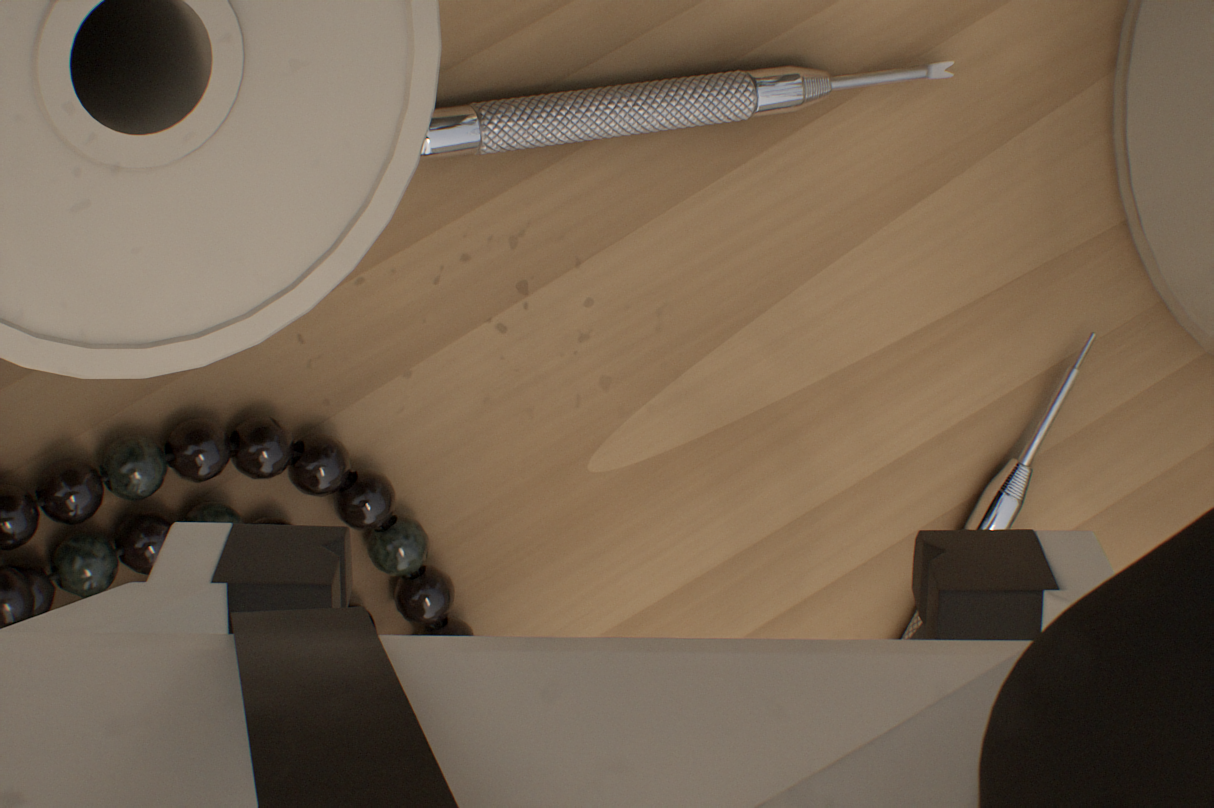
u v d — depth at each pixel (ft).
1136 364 1.683
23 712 0.562
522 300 1.472
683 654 0.592
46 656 0.588
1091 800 0.221
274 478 1.431
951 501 1.644
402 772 0.443
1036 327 1.639
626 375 1.515
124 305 1.143
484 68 1.425
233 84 1.137
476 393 1.474
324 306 1.418
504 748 0.548
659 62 1.472
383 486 1.429
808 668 0.586
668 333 1.520
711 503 1.564
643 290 1.505
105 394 1.375
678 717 0.562
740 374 1.549
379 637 0.607
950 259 1.596
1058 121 1.606
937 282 1.596
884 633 1.647
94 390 1.372
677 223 1.504
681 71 1.480
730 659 0.590
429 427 1.466
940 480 1.636
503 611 1.518
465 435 1.477
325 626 0.592
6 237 1.112
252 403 1.414
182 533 0.751
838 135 1.538
